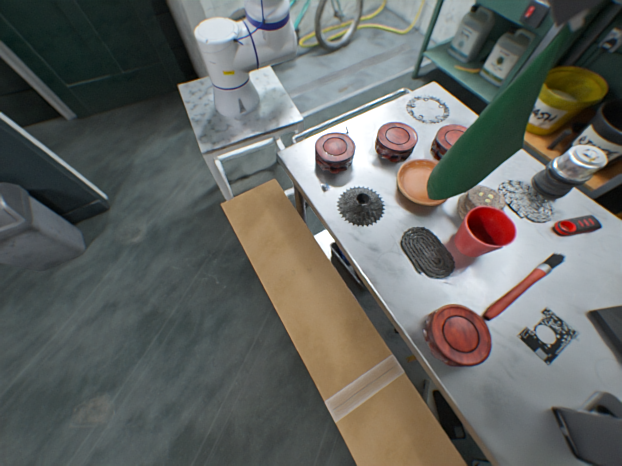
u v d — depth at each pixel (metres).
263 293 1.516
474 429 0.522
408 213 0.737
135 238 1.687
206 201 1.801
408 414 0.632
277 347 1.389
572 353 0.578
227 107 1.134
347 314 0.737
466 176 0.619
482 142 0.548
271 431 1.231
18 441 1.248
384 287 0.646
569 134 1.748
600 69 1.757
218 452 1.202
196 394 1.302
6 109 2.014
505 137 0.547
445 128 0.808
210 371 1.345
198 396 1.298
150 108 2.223
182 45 2.219
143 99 2.247
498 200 0.679
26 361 1.389
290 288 0.772
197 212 1.764
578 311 0.615
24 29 1.703
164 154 1.996
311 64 2.448
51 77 1.905
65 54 1.853
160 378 1.336
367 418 0.630
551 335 0.593
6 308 1.510
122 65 2.021
